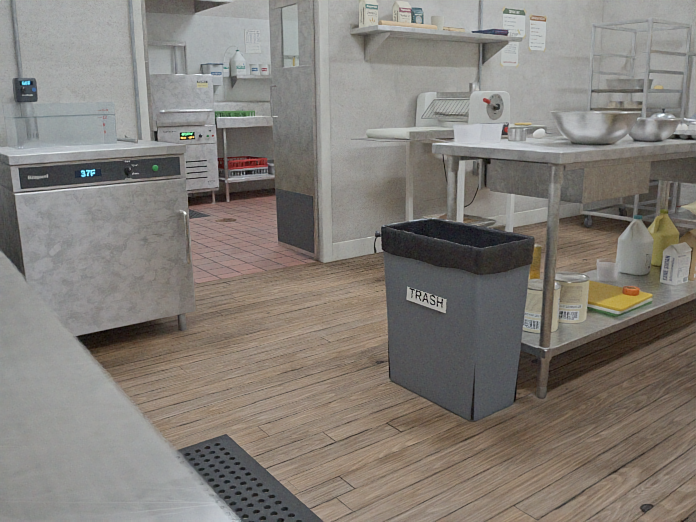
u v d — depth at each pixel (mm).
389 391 2417
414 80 4567
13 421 330
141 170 2765
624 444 2005
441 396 2270
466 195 5112
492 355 2144
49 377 385
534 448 1997
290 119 4398
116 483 275
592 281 2988
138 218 2800
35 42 3078
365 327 3111
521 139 2633
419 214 4843
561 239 5022
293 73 4275
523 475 1852
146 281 2876
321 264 4336
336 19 4084
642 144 2416
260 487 1793
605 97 5877
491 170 2631
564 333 2430
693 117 4824
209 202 7142
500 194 5358
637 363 2628
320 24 4005
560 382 2467
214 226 5728
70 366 401
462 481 1830
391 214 4676
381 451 1998
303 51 4129
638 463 1895
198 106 6694
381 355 2764
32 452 300
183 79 6541
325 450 2008
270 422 2191
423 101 4481
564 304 2519
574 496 1744
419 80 4595
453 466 1907
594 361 2659
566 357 2707
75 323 2719
